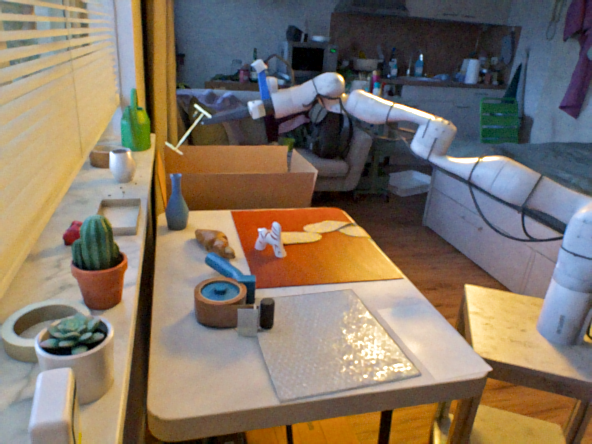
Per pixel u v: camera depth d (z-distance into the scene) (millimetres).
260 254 1126
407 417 1611
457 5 4556
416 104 4618
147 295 1913
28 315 613
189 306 901
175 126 2482
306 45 4232
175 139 2505
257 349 793
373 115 1209
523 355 1007
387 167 4778
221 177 1408
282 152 1803
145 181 1223
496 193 1084
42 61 708
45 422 375
